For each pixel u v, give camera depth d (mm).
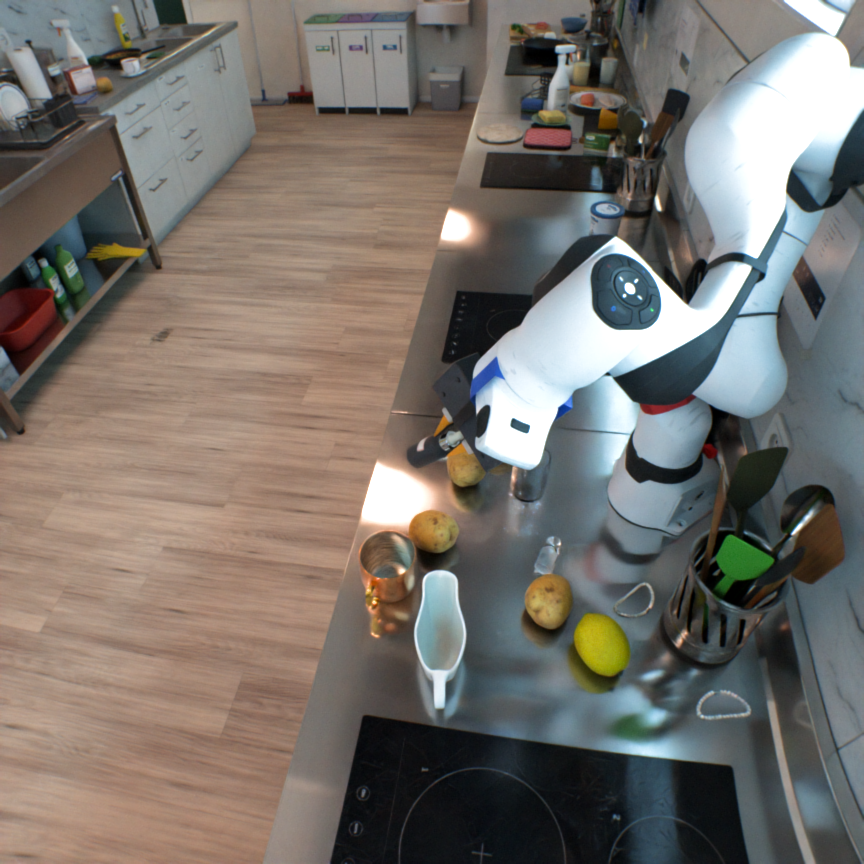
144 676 1809
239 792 1575
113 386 2771
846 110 638
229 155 4343
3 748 1663
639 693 881
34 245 2526
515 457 571
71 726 1703
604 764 810
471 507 1130
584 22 3631
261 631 1900
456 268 1726
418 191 4069
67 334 2789
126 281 3419
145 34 3903
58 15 3351
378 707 884
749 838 741
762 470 785
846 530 755
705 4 1633
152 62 3443
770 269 784
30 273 3051
